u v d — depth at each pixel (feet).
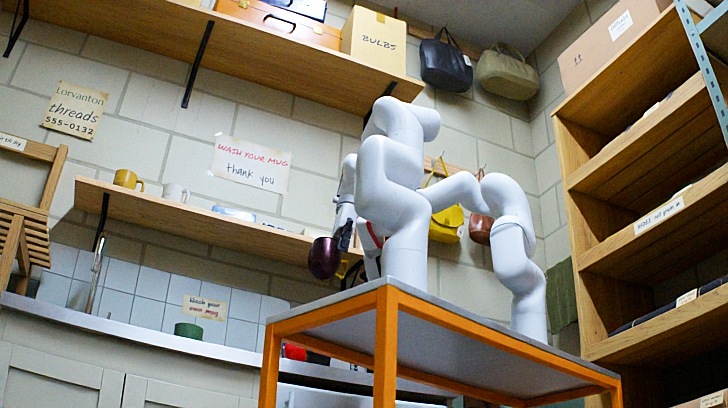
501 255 5.162
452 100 9.643
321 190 7.748
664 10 6.222
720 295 4.486
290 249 6.724
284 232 6.466
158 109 7.207
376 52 7.990
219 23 7.092
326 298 3.477
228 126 7.561
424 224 4.224
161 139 7.047
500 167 9.427
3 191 5.834
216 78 7.808
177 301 6.220
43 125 6.363
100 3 6.745
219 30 7.194
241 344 6.322
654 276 6.493
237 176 7.283
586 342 5.915
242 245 6.695
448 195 6.087
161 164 6.903
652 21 6.189
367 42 8.012
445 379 4.789
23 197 5.924
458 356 4.258
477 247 8.468
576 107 7.283
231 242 6.644
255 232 6.413
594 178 6.669
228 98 7.758
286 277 6.983
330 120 8.336
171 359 4.315
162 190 6.762
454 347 4.074
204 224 6.312
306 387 4.590
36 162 6.167
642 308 6.549
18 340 3.818
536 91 9.915
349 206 5.893
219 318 6.343
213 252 6.707
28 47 6.712
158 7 6.844
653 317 5.291
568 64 7.470
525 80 9.671
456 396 5.128
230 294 6.542
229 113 7.657
